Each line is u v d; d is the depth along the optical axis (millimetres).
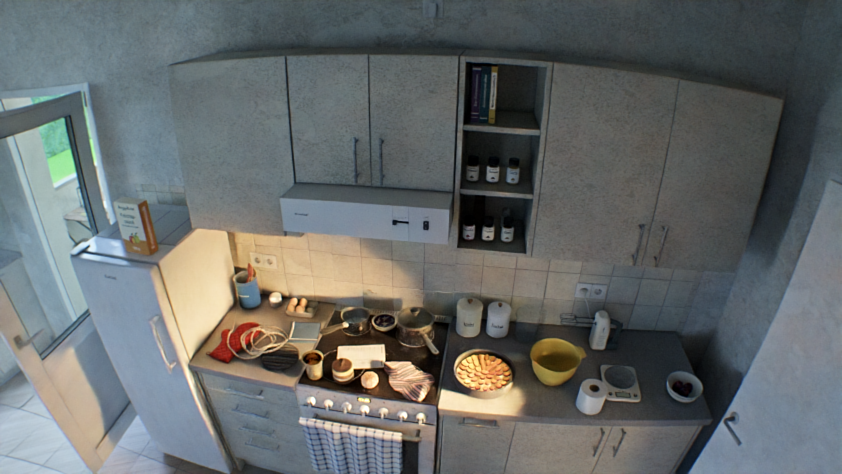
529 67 1676
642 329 2160
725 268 1601
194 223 1866
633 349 2033
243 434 2122
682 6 1486
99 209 2235
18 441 2232
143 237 1675
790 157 1533
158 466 2251
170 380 1923
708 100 1340
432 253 2132
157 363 1883
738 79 1565
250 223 1820
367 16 1699
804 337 1128
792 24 1416
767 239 1697
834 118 1262
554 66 1386
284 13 1729
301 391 1834
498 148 1841
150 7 1765
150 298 1689
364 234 1590
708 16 1480
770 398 1252
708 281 1995
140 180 2205
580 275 2074
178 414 2052
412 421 1815
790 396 1162
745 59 1522
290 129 1620
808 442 1073
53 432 2319
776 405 1219
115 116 2051
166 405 2037
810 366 1094
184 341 1867
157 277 1664
